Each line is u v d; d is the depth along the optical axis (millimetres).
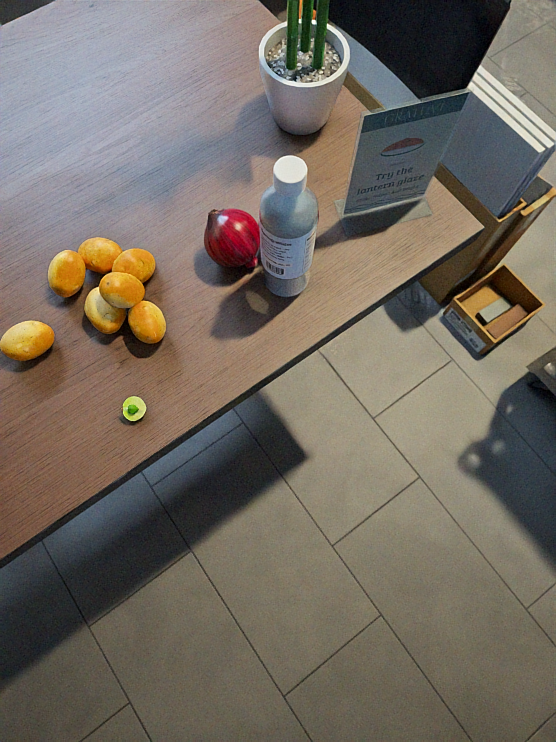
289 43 630
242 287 660
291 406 1391
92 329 640
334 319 646
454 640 1208
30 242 680
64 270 612
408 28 862
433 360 1436
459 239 684
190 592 1240
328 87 650
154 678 1180
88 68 780
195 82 771
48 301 652
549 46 1823
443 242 683
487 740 1143
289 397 1399
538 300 1389
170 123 746
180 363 626
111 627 1214
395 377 1419
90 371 622
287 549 1272
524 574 1256
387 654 1198
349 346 1448
